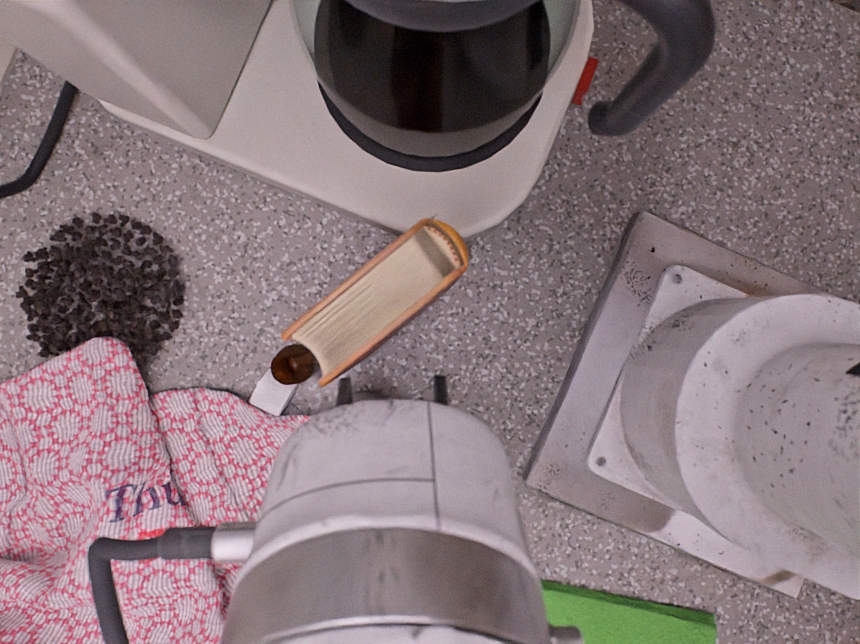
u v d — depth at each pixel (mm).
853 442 174
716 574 335
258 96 302
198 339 333
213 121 289
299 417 314
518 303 337
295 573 112
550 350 337
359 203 301
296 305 335
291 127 302
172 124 278
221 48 268
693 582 335
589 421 322
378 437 154
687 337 269
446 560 113
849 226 343
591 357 323
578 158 340
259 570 119
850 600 336
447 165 300
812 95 344
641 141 342
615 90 342
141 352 320
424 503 137
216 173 336
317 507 138
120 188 335
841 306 251
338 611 102
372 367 335
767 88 344
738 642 334
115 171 335
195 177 336
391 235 337
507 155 303
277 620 105
